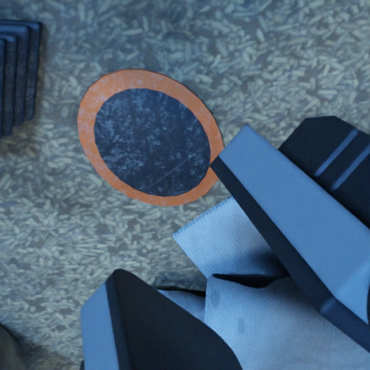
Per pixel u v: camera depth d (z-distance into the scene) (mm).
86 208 140
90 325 69
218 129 129
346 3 113
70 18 105
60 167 129
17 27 99
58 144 125
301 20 114
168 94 119
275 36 116
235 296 152
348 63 124
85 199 138
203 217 148
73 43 109
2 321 165
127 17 107
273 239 51
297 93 127
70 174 131
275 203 55
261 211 56
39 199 135
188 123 124
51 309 165
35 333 172
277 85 125
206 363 71
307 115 132
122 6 105
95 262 154
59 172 130
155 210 145
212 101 125
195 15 109
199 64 117
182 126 125
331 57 122
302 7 112
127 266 158
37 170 129
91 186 135
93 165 129
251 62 119
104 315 68
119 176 132
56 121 120
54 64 111
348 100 131
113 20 107
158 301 77
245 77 122
